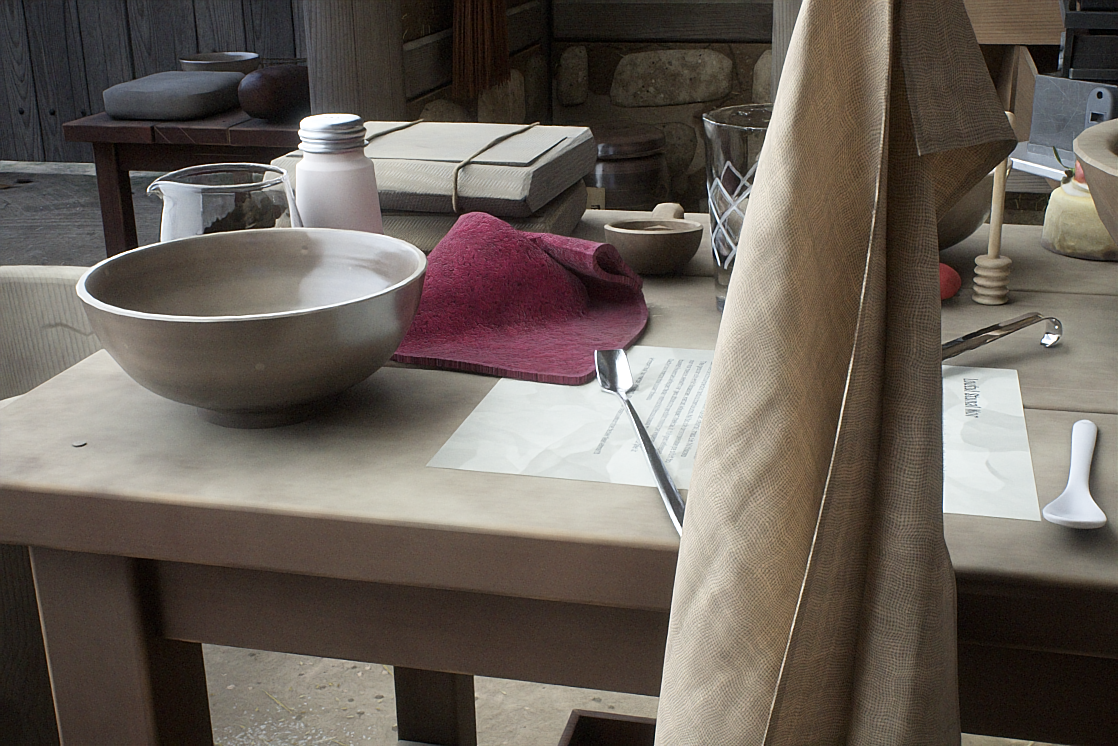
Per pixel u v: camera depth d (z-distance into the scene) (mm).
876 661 437
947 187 484
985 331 709
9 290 1067
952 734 487
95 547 588
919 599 431
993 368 697
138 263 684
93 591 634
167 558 582
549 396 671
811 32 416
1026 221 2976
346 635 623
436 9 2423
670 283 856
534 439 620
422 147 919
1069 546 512
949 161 477
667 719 486
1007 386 672
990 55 2415
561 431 628
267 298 719
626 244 836
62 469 599
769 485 447
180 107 2420
